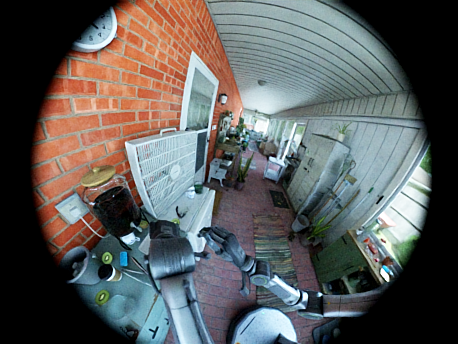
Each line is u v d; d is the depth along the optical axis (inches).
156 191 19.71
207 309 18.28
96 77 5.47
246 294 6.47
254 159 176.13
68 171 5.31
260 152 227.54
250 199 84.51
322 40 15.71
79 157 6.82
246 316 14.09
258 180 115.41
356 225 28.90
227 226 57.84
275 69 52.35
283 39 23.82
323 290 21.03
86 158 8.02
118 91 10.05
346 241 24.37
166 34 11.22
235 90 112.54
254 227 59.69
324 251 33.02
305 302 6.07
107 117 10.06
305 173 75.04
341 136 45.52
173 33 12.41
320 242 48.87
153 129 23.21
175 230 9.92
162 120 25.39
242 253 10.89
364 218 25.84
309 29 14.03
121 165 15.76
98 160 10.30
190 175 33.60
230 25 21.96
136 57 9.48
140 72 12.16
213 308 18.97
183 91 29.08
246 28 22.68
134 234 14.77
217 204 72.33
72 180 5.93
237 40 31.59
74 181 6.25
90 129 7.77
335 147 46.70
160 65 15.57
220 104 75.05
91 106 6.71
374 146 26.76
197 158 63.44
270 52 35.90
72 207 5.45
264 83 80.38
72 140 5.36
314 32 14.34
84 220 6.94
